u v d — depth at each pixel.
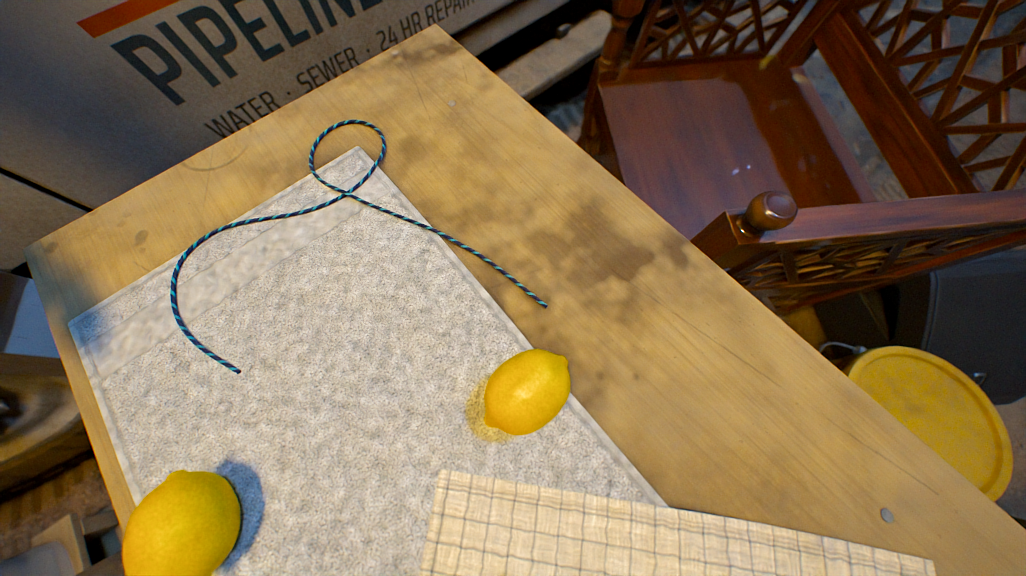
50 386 0.757
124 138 0.493
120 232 0.316
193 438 0.248
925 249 0.549
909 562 0.219
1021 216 0.449
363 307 0.282
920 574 0.216
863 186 0.765
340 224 0.310
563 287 0.290
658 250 0.301
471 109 0.362
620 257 0.299
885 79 0.696
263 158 0.343
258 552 0.223
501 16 0.777
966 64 0.579
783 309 0.955
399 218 0.311
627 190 0.323
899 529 0.226
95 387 0.262
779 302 0.870
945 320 0.809
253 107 0.573
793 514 0.230
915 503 0.231
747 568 0.217
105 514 0.883
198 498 0.198
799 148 0.805
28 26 0.371
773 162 0.792
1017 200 0.458
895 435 0.246
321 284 0.290
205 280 0.293
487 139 0.348
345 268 0.295
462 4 0.683
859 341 0.967
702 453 0.244
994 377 0.861
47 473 0.901
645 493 0.232
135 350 0.272
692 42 0.847
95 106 0.450
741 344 0.270
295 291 0.288
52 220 0.512
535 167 0.334
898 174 0.685
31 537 0.912
